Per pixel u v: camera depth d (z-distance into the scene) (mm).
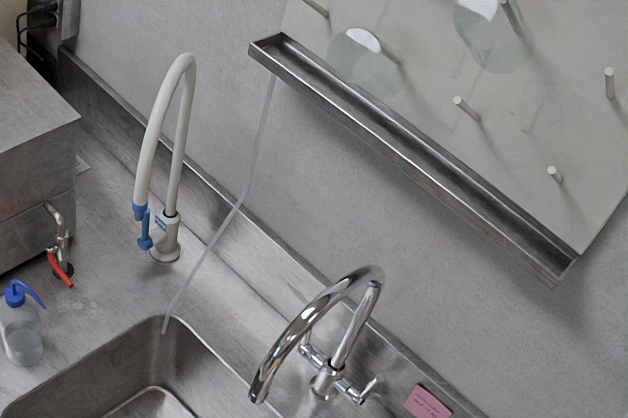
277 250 1209
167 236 1267
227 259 1332
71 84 1468
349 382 1151
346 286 852
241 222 1246
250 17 1034
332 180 1073
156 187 1397
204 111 1215
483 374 1033
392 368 1140
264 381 858
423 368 1098
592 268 822
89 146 1466
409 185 972
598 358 870
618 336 833
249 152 1180
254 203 1233
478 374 1041
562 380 930
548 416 976
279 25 1001
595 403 904
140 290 1249
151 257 1307
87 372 1158
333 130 1024
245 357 1209
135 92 1341
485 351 1010
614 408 883
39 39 1539
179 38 1173
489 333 989
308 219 1152
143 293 1246
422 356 1110
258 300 1301
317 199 1115
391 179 990
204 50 1142
